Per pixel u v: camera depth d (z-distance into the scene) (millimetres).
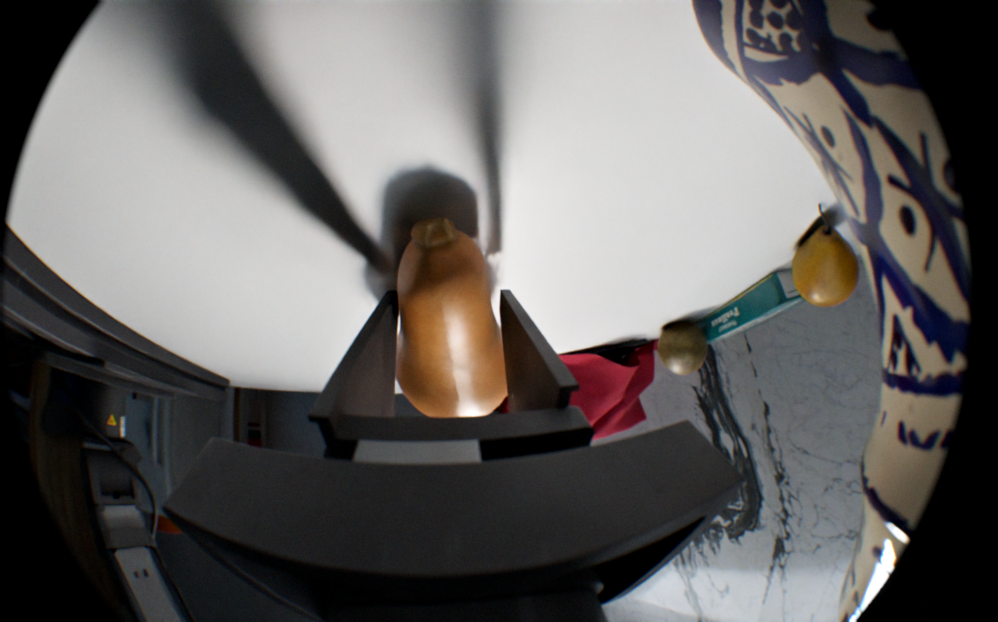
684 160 72
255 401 2462
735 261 155
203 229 67
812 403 245
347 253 102
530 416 54
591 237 114
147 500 347
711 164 73
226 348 195
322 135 54
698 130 60
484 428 51
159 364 167
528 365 79
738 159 69
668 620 310
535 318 208
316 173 64
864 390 154
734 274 180
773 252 147
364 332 76
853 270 84
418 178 74
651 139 66
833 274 96
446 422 52
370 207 82
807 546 144
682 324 306
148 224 53
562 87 52
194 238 69
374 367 76
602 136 66
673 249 131
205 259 82
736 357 405
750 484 312
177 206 54
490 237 107
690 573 337
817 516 158
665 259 141
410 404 1688
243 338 175
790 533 191
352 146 60
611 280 160
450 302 85
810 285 118
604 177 81
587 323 244
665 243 124
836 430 188
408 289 86
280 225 79
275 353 222
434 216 91
